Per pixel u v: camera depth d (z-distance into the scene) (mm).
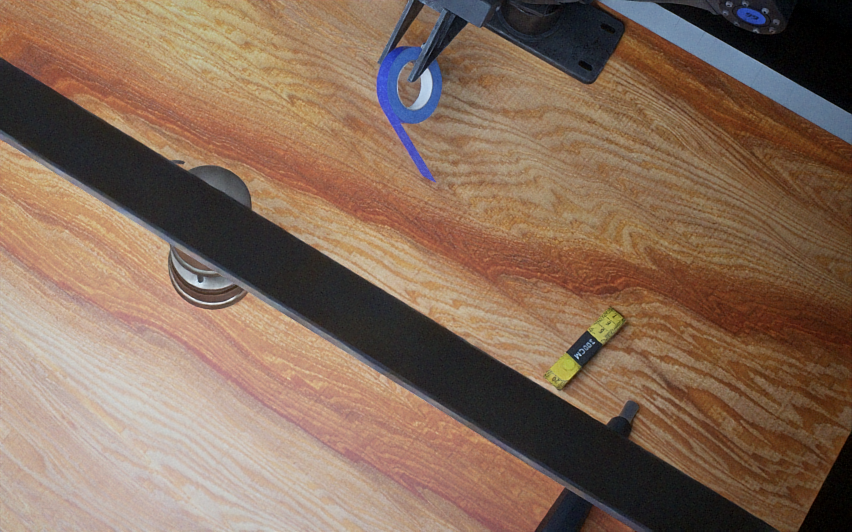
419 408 1874
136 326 1897
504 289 1913
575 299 1911
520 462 1859
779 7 1678
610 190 1947
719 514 987
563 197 1944
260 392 1877
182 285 1870
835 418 1876
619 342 1898
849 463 2694
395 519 1840
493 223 1935
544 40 1987
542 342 1897
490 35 1999
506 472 1856
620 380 1885
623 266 1922
